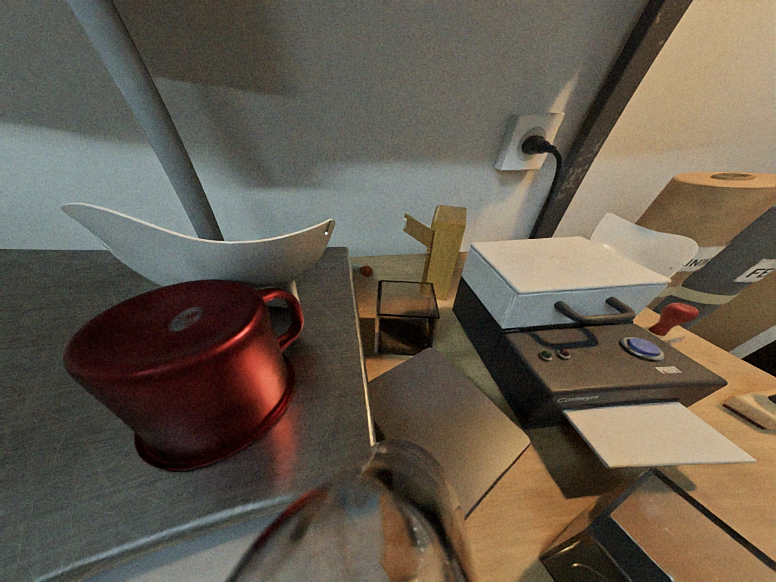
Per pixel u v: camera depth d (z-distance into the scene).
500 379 0.318
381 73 0.420
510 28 0.423
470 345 0.387
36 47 0.373
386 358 0.359
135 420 0.137
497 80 0.455
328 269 0.340
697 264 0.518
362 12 0.384
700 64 0.512
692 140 0.591
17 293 0.276
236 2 0.364
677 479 0.275
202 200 0.347
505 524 0.233
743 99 0.564
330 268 0.342
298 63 0.399
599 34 0.453
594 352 0.290
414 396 0.276
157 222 0.495
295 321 0.216
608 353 0.290
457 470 0.226
